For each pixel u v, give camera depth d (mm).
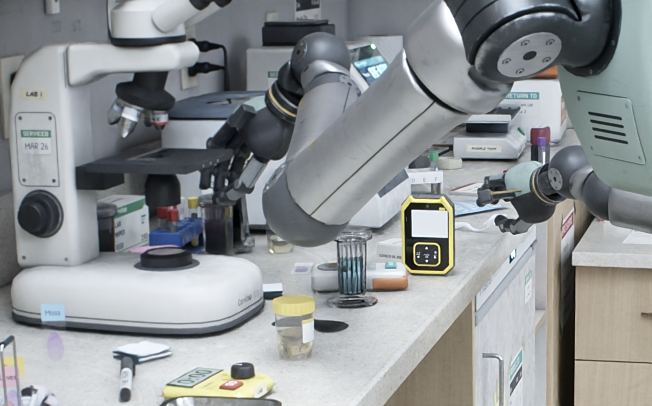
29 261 1893
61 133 1839
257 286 1909
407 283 2049
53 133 1841
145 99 1807
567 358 3486
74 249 1879
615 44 1451
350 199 1599
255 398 1517
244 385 1554
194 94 2813
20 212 1842
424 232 2122
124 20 1776
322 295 2028
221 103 2467
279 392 1600
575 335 3276
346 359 1724
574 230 3511
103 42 1832
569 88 1542
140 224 2345
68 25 2278
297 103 1962
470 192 2792
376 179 1575
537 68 1453
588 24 1432
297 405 1556
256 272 1915
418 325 1873
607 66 1474
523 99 3425
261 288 1927
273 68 2853
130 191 2500
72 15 2289
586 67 1499
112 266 1880
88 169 1805
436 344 2371
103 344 1786
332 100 1826
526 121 3438
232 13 2986
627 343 3262
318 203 1606
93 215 1913
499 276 2557
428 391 2393
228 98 2536
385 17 3791
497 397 2578
